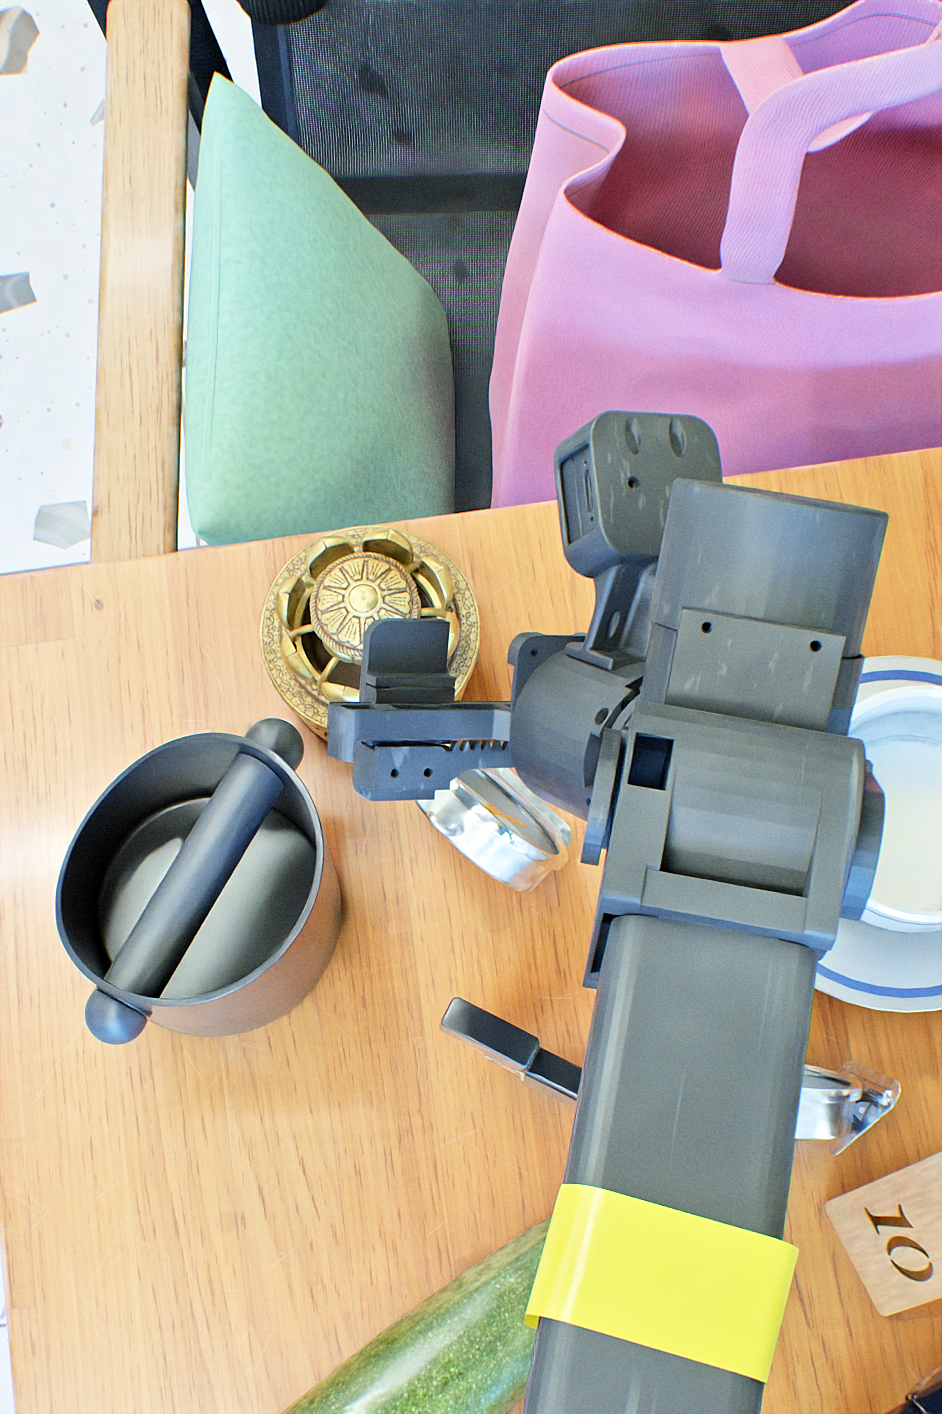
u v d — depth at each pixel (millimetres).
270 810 882
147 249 1041
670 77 965
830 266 1148
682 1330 472
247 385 1006
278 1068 868
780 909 512
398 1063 865
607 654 660
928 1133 848
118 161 1051
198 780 862
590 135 927
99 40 1792
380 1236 853
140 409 1025
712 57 945
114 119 1056
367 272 1091
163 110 1055
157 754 817
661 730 534
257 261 1025
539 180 982
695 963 511
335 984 873
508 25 1216
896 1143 848
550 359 1023
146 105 1056
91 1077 872
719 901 513
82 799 894
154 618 908
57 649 907
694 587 586
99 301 1040
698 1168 489
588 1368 469
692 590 587
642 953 512
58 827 892
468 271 1274
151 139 1052
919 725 846
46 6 1801
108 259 1042
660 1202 486
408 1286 848
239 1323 849
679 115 1008
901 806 847
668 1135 492
